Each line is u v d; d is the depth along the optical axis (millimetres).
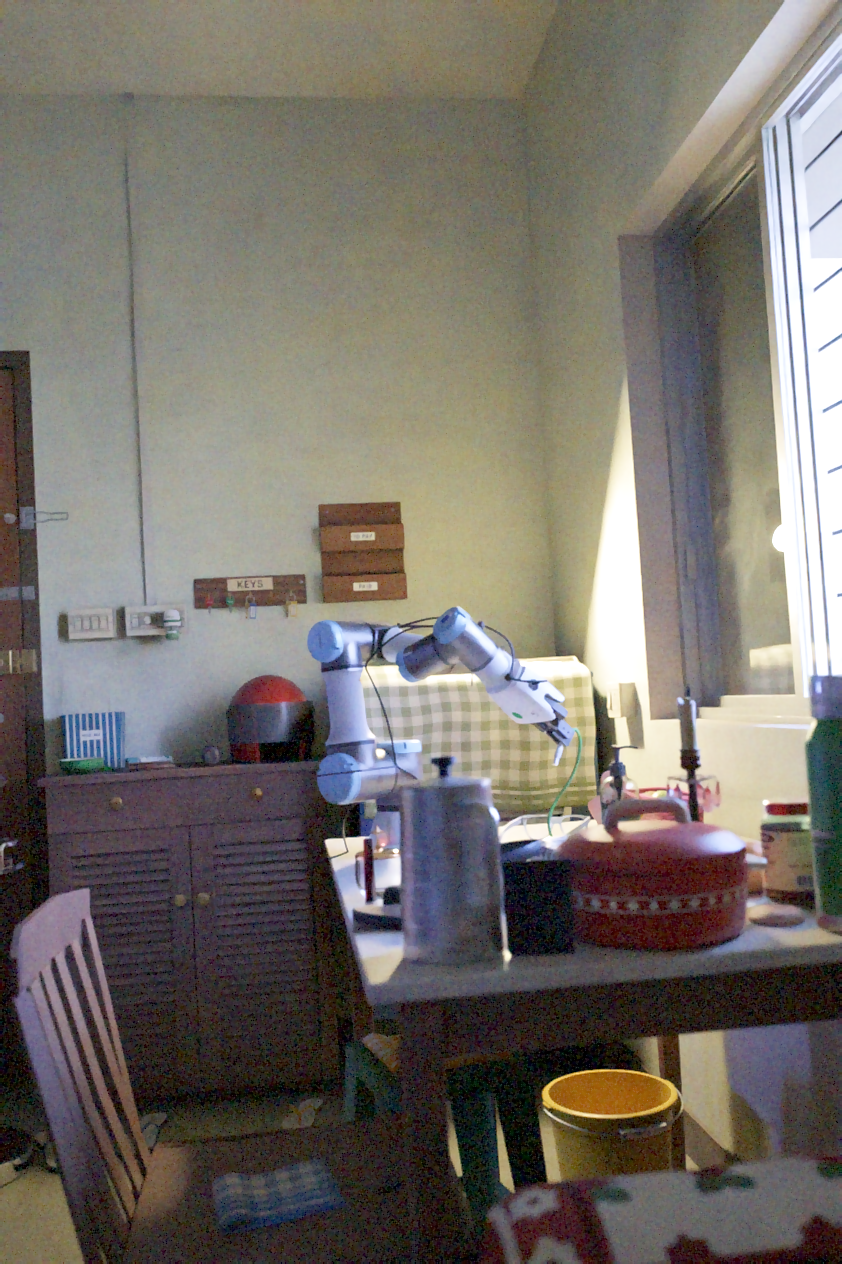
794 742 1856
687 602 2579
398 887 1422
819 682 1267
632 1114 2045
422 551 3401
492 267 3481
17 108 3330
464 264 3471
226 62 3232
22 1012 1172
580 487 3065
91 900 2876
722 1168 899
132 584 3288
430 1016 1177
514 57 3290
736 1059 2170
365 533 3325
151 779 2907
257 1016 2913
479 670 1815
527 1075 1774
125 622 3279
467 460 3435
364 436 3400
